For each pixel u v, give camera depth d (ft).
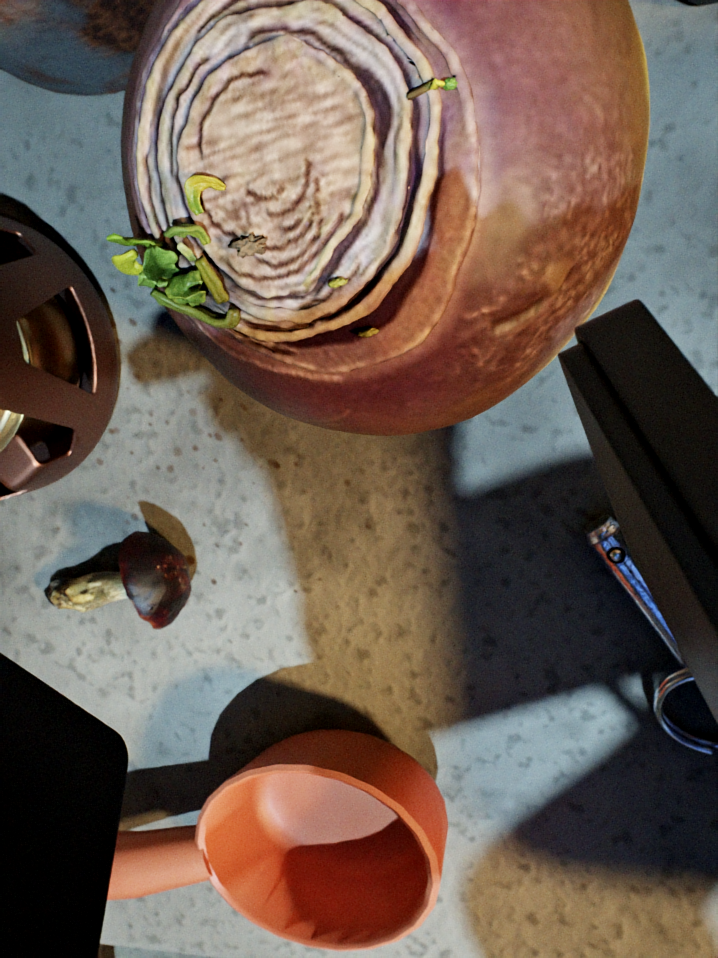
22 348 0.721
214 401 0.880
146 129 0.489
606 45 0.459
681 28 0.706
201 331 0.546
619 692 0.838
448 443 0.827
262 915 0.869
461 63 0.427
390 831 0.898
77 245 0.880
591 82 0.451
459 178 0.438
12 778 0.249
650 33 0.712
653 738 0.840
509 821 0.898
